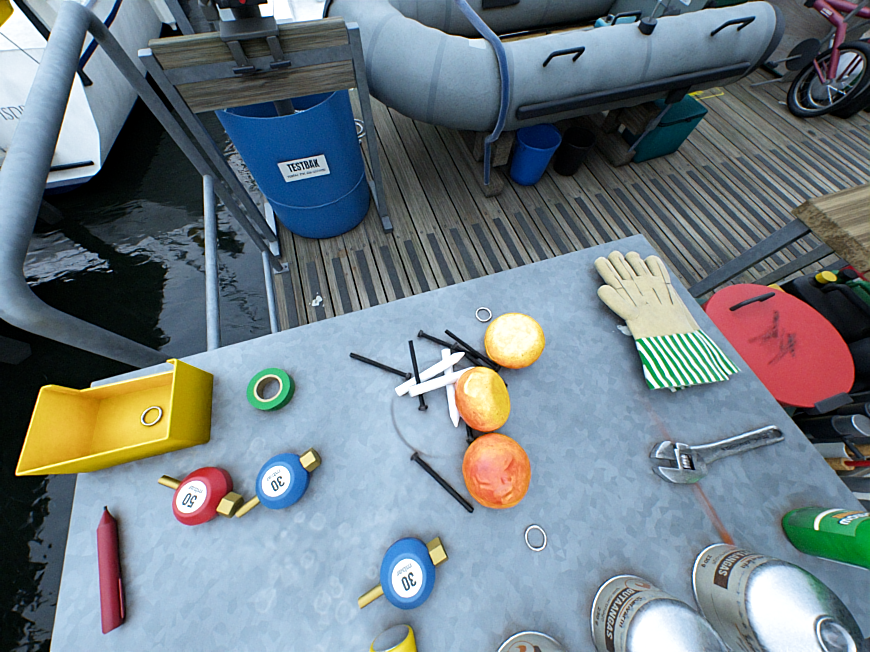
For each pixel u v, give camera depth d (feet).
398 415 1.434
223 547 1.211
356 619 1.124
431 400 1.465
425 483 1.314
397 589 1.073
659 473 1.314
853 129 7.169
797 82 7.198
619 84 4.702
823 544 1.132
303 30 3.165
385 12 4.139
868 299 4.133
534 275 1.782
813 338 2.082
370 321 1.641
